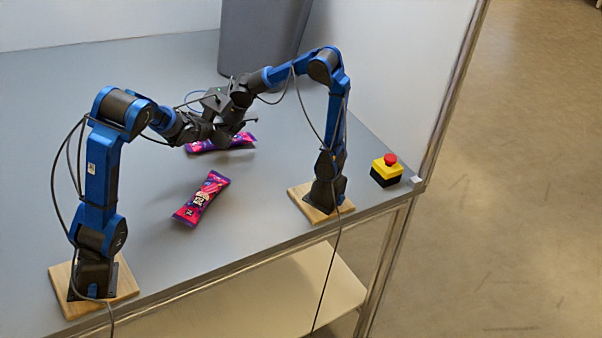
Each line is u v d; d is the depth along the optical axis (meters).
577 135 3.976
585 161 3.717
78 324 1.218
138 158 1.668
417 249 2.695
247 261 1.480
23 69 1.878
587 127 4.109
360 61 2.086
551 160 3.627
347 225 1.730
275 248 1.531
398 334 2.282
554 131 3.944
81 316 1.231
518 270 2.744
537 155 3.635
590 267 2.886
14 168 1.524
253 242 1.514
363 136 2.034
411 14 1.891
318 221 1.622
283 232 1.569
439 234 2.816
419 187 1.874
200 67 2.145
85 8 2.042
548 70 4.769
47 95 1.801
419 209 2.933
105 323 1.290
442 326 2.366
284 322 1.935
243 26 2.032
